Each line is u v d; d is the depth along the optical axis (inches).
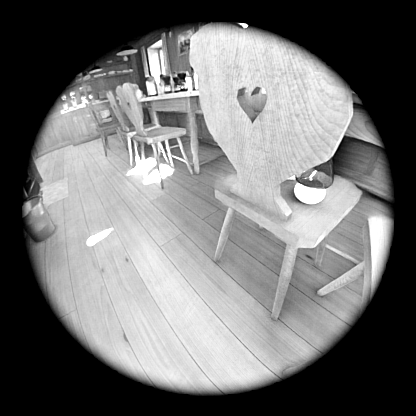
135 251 37.11
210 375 18.59
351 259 26.35
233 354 20.58
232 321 24.28
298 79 8.06
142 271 32.72
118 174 75.06
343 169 53.65
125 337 22.81
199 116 99.54
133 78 173.71
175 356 20.75
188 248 36.81
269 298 26.63
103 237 41.47
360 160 48.09
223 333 22.97
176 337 22.86
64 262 35.10
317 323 22.32
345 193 18.71
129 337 22.84
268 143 12.35
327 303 24.52
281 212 15.41
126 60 153.70
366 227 14.55
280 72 8.57
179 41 98.37
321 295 25.45
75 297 28.09
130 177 70.89
